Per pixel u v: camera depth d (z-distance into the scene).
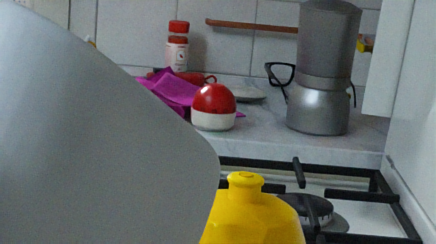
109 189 0.169
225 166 1.209
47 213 0.159
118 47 1.624
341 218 1.066
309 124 1.258
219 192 0.445
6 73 0.155
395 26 1.152
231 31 1.619
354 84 1.648
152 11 1.608
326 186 1.194
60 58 0.158
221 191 0.447
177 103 1.288
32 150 0.156
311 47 1.239
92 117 0.163
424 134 1.012
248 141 1.199
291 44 1.627
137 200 0.176
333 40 1.225
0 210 0.153
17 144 0.154
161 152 0.179
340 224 1.045
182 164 0.186
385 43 1.158
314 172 1.166
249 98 1.410
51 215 0.159
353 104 1.490
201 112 1.218
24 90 0.155
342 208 1.112
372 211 1.112
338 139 1.252
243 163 1.162
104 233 0.170
